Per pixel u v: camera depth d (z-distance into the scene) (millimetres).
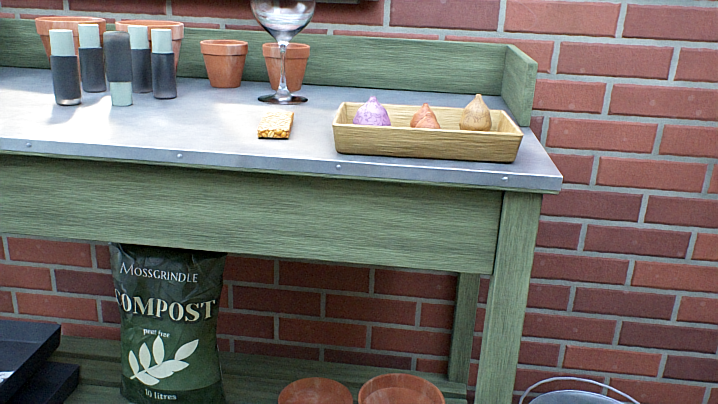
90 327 1577
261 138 844
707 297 1361
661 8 1180
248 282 1481
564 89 1250
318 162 761
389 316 1467
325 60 1256
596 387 1466
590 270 1371
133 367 1264
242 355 1509
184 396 1262
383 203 799
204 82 1252
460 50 1219
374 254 825
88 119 908
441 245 809
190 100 1072
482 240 801
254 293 1489
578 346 1436
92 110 966
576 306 1404
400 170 752
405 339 1483
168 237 852
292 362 1490
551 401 1340
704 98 1225
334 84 1270
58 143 793
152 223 848
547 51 1230
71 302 1559
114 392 1358
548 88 1253
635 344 1418
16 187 854
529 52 1234
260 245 840
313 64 1262
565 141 1284
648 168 1283
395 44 1230
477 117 835
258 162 770
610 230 1336
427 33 1245
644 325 1400
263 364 1478
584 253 1360
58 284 1545
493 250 803
